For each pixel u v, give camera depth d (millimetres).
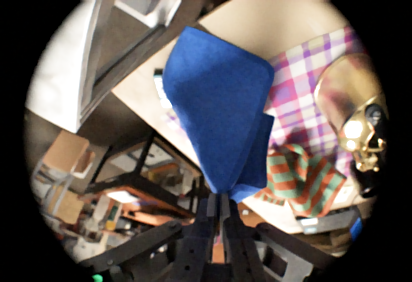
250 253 63
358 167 154
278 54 184
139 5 528
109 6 162
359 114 133
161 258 87
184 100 193
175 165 1510
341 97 157
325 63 183
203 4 707
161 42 859
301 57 182
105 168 2098
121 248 71
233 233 84
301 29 159
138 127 1410
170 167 1547
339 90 161
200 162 163
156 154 1404
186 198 2255
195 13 739
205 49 183
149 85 232
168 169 1600
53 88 206
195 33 168
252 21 160
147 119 285
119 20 773
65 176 2131
